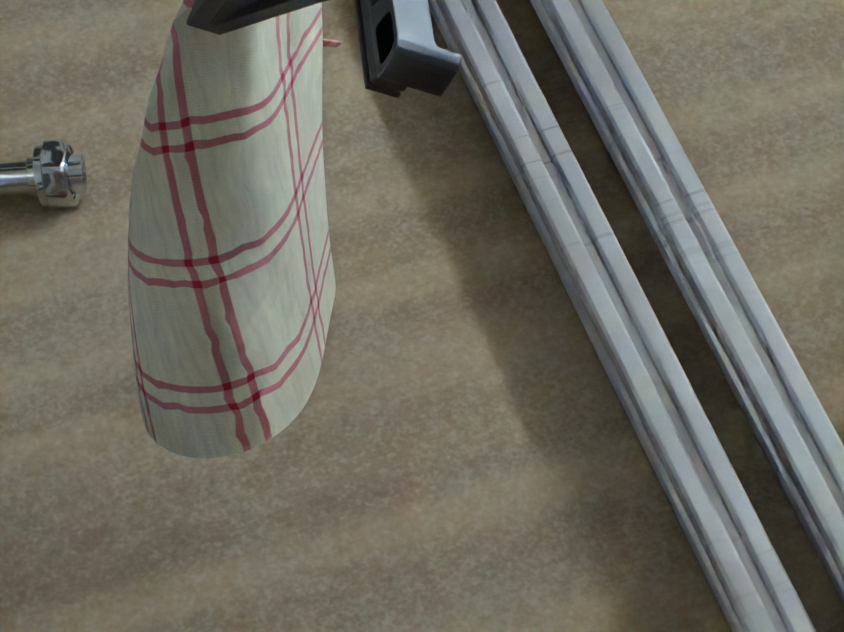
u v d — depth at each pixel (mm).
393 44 548
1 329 869
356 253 889
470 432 846
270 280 724
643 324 847
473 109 927
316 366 770
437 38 947
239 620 804
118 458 839
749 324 852
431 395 854
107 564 816
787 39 948
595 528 825
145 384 757
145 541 821
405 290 880
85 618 804
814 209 902
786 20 954
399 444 843
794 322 873
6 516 826
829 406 853
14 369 859
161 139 687
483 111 918
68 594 809
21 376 858
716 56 943
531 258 888
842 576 806
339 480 835
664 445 819
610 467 839
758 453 842
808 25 952
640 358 840
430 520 826
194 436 750
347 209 900
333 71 937
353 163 912
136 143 916
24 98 928
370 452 841
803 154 916
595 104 918
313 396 854
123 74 935
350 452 841
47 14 952
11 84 932
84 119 923
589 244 870
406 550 820
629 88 908
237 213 702
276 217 715
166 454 840
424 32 552
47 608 806
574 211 879
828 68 940
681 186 882
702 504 807
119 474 835
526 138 893
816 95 932
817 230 896
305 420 848
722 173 911
